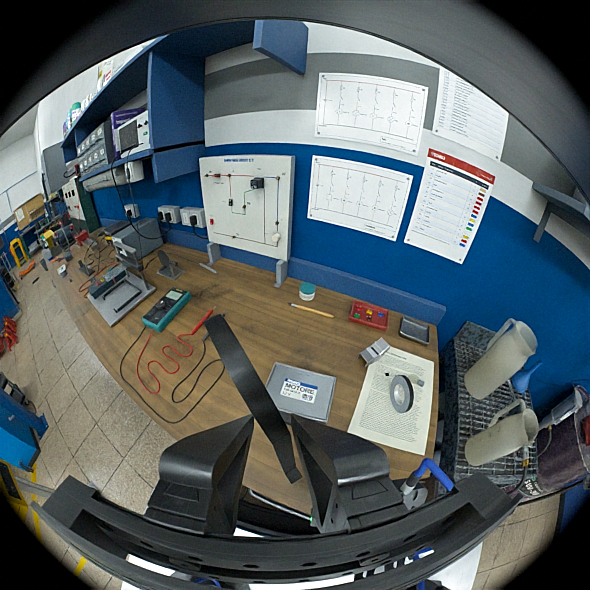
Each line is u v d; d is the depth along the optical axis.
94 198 1.211
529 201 0.304
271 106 0.467
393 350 0.594
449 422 0.483
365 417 0.443
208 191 0.688
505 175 0.313
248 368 0.091
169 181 0.798
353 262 0.712
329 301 0.743
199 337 0.590
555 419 0.356
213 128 0.569
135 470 0.801
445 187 0.431
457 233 0.488
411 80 0.282
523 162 0.254
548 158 0.188
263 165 0.554
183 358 0.531
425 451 0.365
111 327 0.565
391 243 0.611
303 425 0.098
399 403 0.435
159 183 0.828
